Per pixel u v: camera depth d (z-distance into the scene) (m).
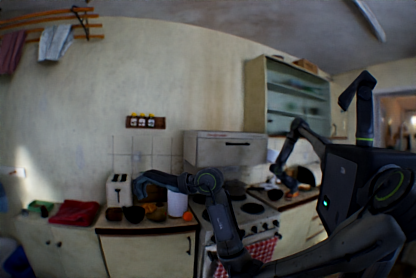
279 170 0.973
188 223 0.843
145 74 1.232
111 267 0.722
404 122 3.371
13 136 0.889
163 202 1.100
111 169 1.174
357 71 1.534
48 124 1.006
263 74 1.229
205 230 0.799
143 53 1.217
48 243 0.678
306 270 0.219
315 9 0.843
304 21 1.024
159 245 0.809
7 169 0.853
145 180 0.515
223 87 1.436
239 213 0.991
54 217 0.757
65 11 0.617
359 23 0.774
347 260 0.156
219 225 0.395
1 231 0.783
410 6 0.323
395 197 0.129
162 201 1.111
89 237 0.800
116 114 1.179
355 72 1.567
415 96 1.681
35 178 0.968
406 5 0.340
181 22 1.281
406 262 0.566
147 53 1.226
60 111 1.036
